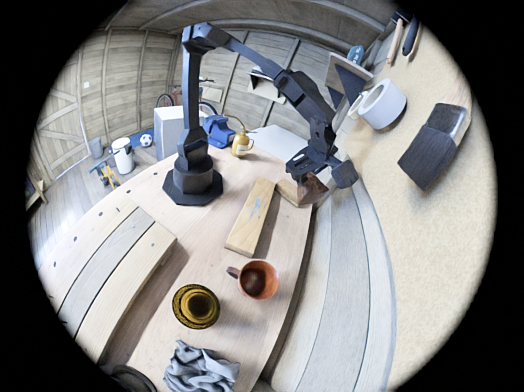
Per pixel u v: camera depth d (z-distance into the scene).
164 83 1.831
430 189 0.074
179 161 0.359
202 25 0.105
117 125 1.429
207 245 0.307
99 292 0.094
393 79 0.172
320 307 0.222
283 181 0.542
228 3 0.421
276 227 0.419
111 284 0.120
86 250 0.120
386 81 0.133
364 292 0.151
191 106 0.262
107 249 0.156
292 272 0.325
